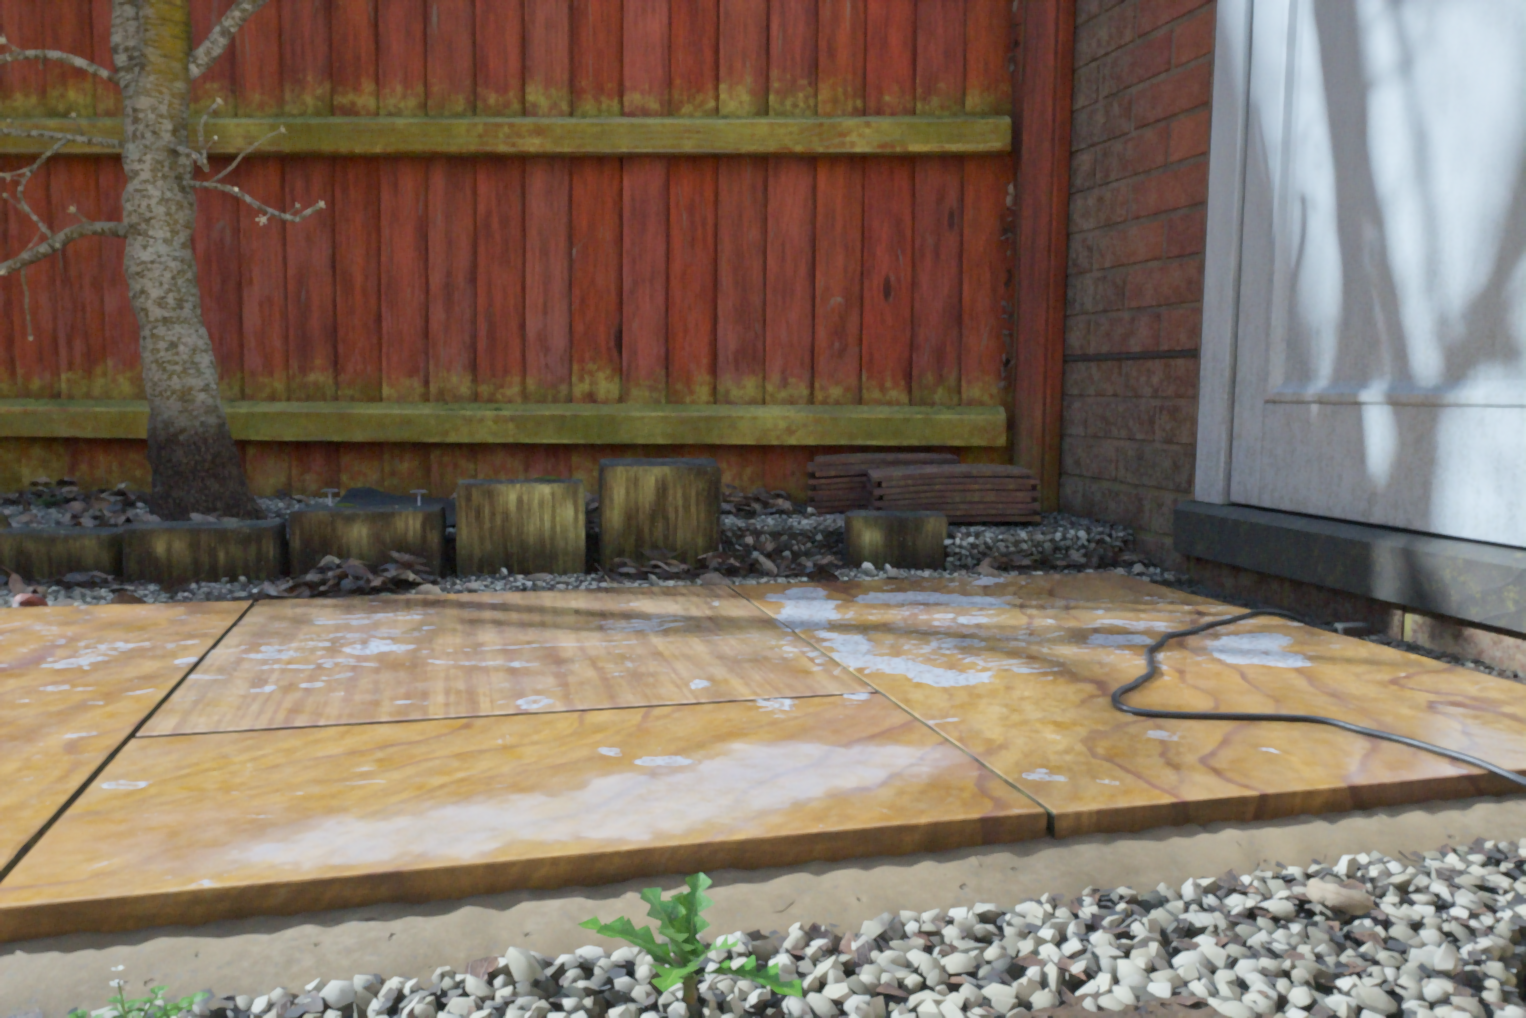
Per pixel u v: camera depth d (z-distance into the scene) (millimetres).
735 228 2322
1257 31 1657
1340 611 1513
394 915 625
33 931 590
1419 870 705
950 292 2310
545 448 2363
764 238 2327
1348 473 1507
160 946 585
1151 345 1908
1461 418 1337
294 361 2379
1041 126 2147
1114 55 2000
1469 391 1324
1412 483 1407
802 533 1945
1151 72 1892
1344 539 1470
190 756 826
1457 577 1307
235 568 1696
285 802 736
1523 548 1291
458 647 1187
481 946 598
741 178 2320
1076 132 2119
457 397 2370
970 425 2258
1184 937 636
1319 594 1549
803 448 2336
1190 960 591
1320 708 990
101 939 593
